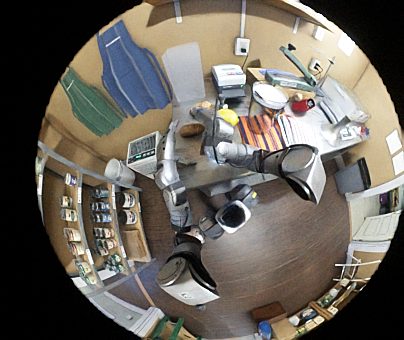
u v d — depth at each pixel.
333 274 0.713
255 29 0.278
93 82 0.239
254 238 1.084
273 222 1.129
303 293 0.711
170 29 0.219
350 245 0.802
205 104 0.454
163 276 0.104
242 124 0.464
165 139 0.297
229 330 0.497
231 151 0.274
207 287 0.100
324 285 0.666
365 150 0.675
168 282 0.093
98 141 0.705
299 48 0.350
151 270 0.927
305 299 0.636
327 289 0.589
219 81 0.425
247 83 0.570
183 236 0.266
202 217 0.574
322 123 0.487
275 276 0.908
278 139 0.443
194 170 0.412
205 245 1.069
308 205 1.164
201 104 0.457
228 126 0.262
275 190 1.234
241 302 0.789
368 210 0.976
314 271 0.843
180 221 0.271
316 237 1.023
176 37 0.283
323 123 0.484
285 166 0.174
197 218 1.158
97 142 0.706
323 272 0.795
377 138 0.394
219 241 1.083
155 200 1.209
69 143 0.399
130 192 1.113
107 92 0.385
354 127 0.489
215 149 0.255
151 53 0.310
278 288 0.831
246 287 0.881
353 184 0.854
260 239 1.078
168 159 0.294
